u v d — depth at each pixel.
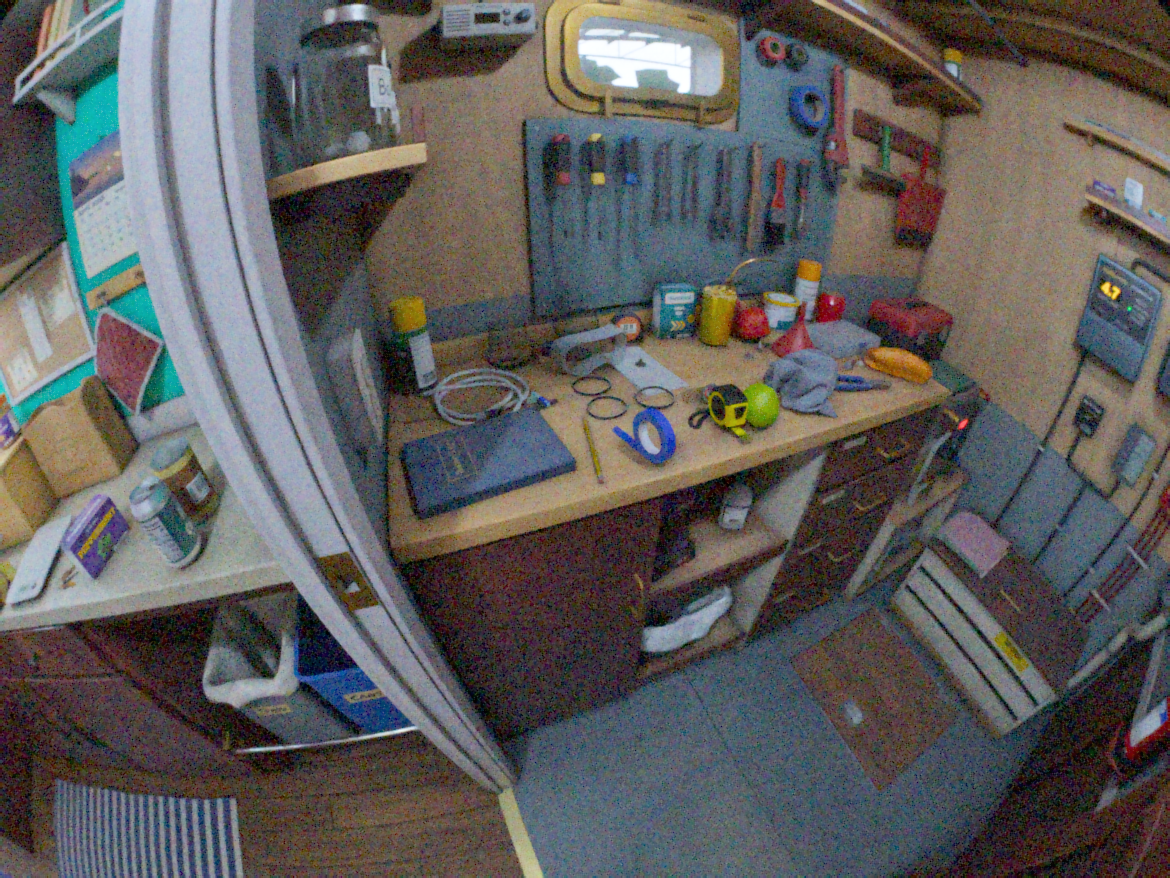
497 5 0.451
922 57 0.597
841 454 0.779
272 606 0.969
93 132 0.282
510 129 0.674
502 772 0.841
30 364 0.411
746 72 0.702
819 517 0.892
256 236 0.200
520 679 0.826
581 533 0.624
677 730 1.078
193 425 0.713
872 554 1.233
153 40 0.075
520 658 0.774
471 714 0.661
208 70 0.115
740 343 0.969
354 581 0.382
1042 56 0.392
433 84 0.573
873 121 0.844
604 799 0.926
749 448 0.650
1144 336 0.458
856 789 0.851
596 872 0.762
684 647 1.205
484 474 0.583
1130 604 0.572
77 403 0.452
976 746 0.833
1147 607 0.497
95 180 0.343
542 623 0.726
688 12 0.592
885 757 0.905
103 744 0.469
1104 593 0.681
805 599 1.179
